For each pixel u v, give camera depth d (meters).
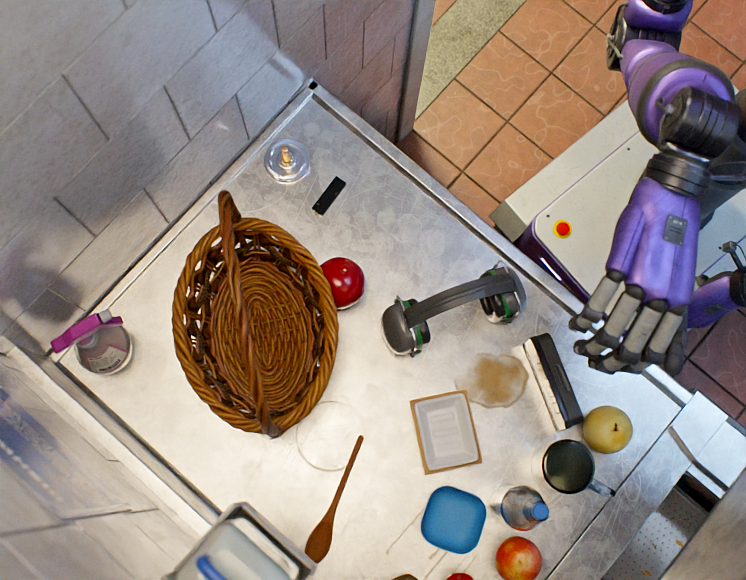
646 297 1.274
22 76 0.946
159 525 1.209
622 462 1.556
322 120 1.664
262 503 1.529
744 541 0.970
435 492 1.520
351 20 1.623
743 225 2.292
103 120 1.149
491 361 1.584
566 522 1.535
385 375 1.576
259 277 1.598
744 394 2.491
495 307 1.500
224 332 1.576
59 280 1.383
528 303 1.607
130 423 1.550
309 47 1.549
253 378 1.222
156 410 1.555
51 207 1.199
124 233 1.460
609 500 1.545
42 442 1.090
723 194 2.003
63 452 1.131
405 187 1.643
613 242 1.292
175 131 1.347
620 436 1.484
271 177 1.631
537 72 2.661
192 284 1.482
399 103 2.333
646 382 1.584
